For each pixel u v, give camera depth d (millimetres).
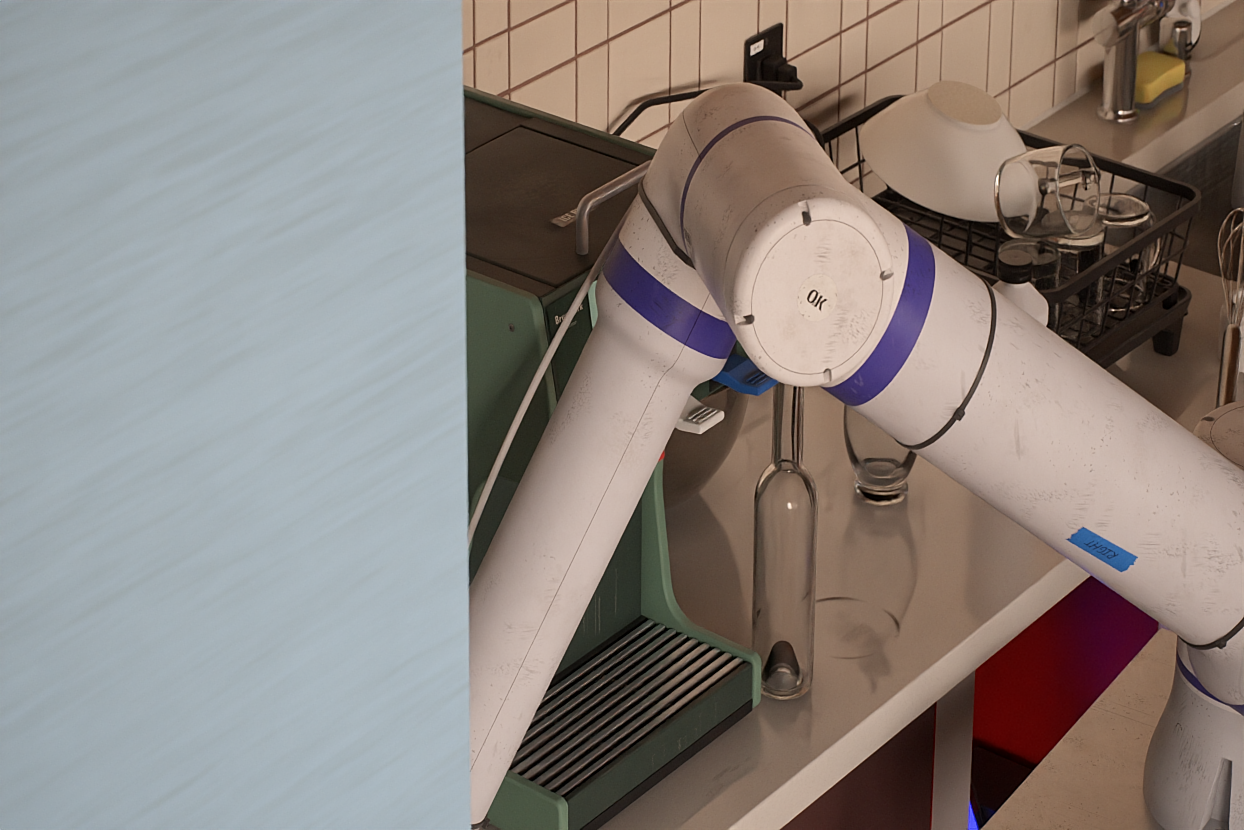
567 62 3665
